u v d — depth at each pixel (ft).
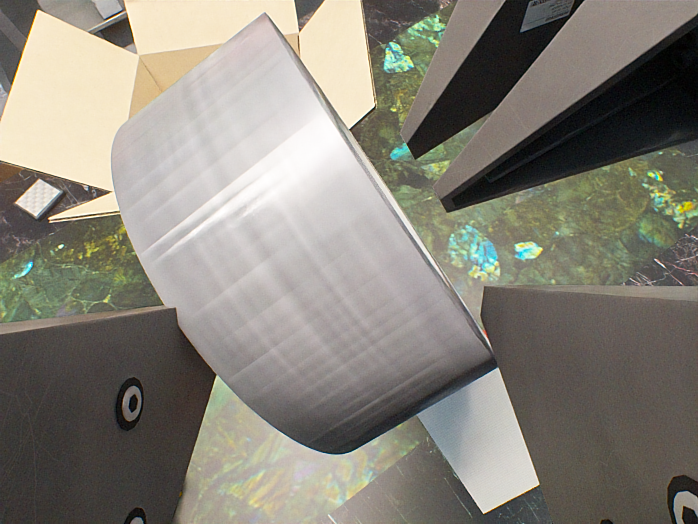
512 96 0.357
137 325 0.254
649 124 0.401
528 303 0.286
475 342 0.334
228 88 0.323
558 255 1.624
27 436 0.170
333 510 1.345
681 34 0.269
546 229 1.672
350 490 1.364
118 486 0.227
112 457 0.223
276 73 0.308
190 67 1.679
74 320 0.218
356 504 1.350
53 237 1.865
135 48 2.313
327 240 0.289
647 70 0.392
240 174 0.299
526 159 0.404
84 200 1.937
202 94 0.335
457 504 1.325
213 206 0.302
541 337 0.268
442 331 0.318
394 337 0.313
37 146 1.268
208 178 0.306
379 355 0.319
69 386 0.195
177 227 0.307
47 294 1.752
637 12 0.280
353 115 1.193
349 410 0.346
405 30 2.194
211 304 0.303
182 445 0.304
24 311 1.730
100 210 1.077
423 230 1.718
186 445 0.310
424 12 2.241
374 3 2.304
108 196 1.278
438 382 0.359
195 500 1.392
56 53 1.415
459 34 0.395
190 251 0.304
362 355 0.317
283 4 1.555
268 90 0.306
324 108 0.299
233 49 0.350
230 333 0.306
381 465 1.385
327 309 0.300
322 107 0.289
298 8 6.215
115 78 1.517
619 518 0.191
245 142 0.302
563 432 0.244
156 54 1.616
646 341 0.165
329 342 0.309
